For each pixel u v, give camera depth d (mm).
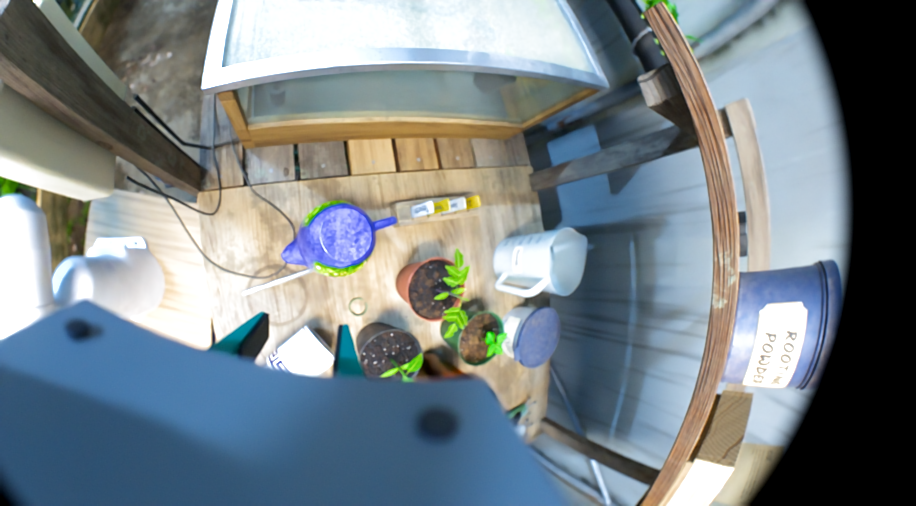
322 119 359
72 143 108
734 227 52
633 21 242
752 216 105
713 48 151
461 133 477
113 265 305
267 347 363
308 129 370
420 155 478
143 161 202
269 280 380
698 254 342
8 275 84
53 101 72
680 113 109
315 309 393
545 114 410
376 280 426
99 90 116
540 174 516
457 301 375
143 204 447
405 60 239
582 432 474
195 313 454
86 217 815
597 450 298
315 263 306
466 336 374
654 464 264
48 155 83
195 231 478
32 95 55
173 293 445
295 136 386
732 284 51
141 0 967
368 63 234
